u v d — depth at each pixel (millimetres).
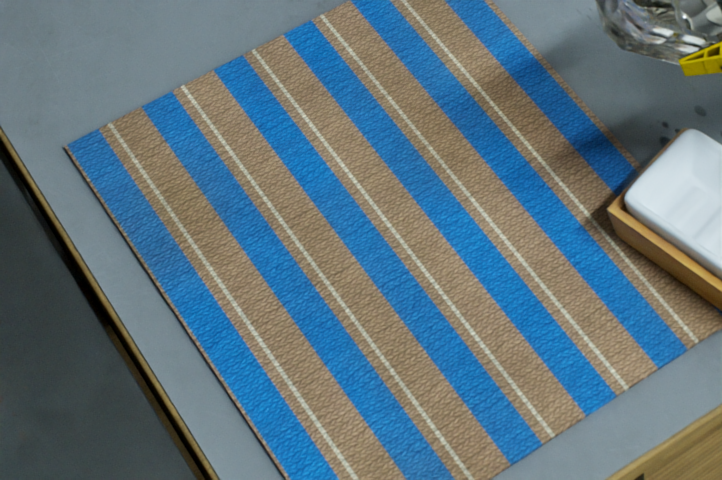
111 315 984
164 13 1115
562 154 1050
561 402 949
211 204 1022
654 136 1065
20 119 1061
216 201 1023
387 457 927
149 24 1109
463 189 1033
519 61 1093
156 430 938
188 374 959
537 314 982
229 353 962
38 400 947
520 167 1043
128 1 1120
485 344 970
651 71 1096
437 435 935
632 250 1010
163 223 1013
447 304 985
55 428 937
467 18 1113
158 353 966
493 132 1059
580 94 1084
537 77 1085
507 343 970
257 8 1119
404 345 968
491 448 931
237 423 942
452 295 988
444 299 987
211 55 1095
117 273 997
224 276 992
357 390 950
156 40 1101
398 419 940
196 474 1584
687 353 975
